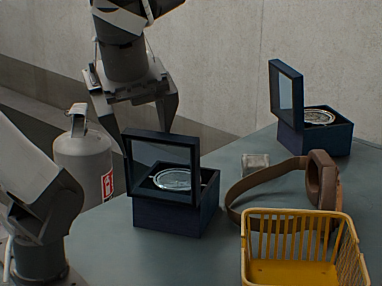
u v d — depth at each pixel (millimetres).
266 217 967
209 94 3182
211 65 3108
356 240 760
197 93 3233
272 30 2807
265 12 2798
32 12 3911
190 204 865
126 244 890
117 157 3443
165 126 832
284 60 2820
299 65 2778
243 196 1024
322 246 899
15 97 4237
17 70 4232
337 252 886
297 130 1112
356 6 2508
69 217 761
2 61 4316
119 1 728
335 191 878
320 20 2634
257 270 839
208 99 3198
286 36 2770
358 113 2667
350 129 1150
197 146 820
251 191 1039
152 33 3297
